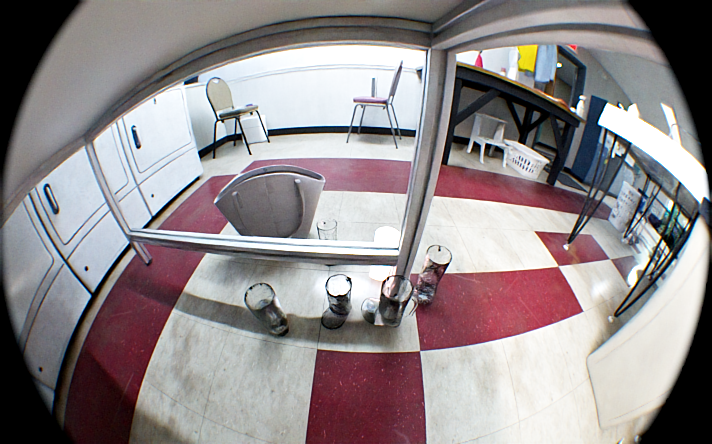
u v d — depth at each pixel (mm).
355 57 1825
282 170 757
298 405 387
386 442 311
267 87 2046
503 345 487
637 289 411
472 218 1040
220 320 559
